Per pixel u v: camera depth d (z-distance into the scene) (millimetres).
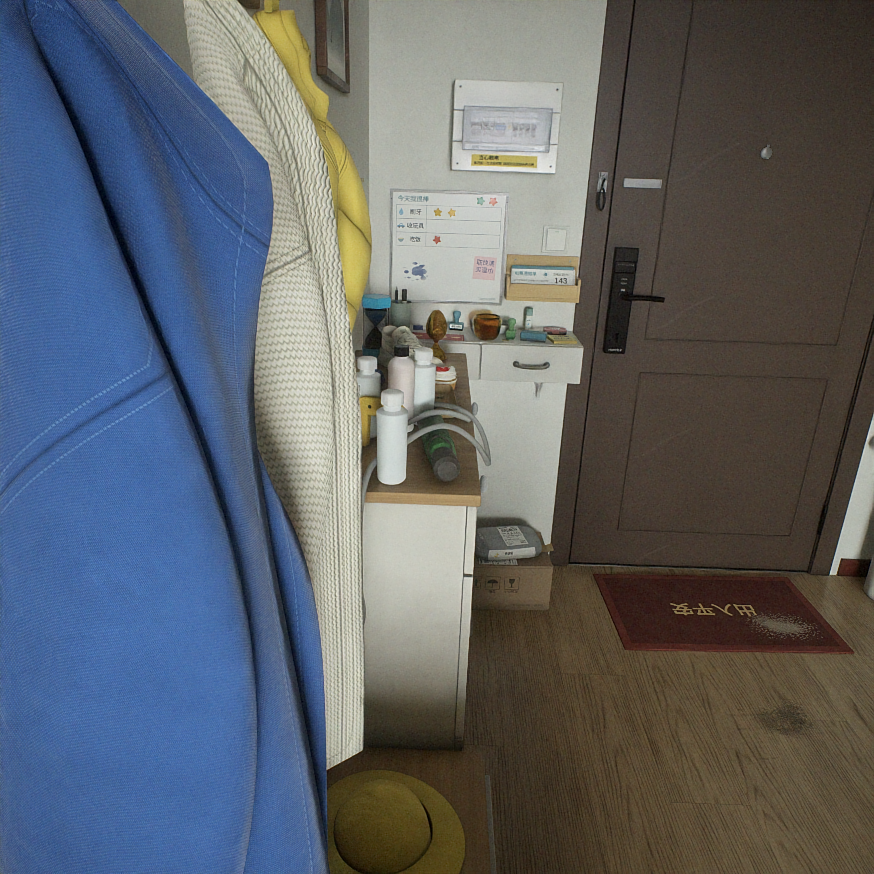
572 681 2117
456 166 2148
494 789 1739
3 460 284
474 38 2097
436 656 1221
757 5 2053
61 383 269
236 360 343
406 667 1231
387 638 1209
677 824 1662
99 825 316
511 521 2680
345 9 1512
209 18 510
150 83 274
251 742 326
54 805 318
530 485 2624
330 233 590
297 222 543
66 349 266
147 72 270
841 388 2466
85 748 307
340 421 651
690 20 2067
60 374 268
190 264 305
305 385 568
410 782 1196
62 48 261
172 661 299
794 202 2247
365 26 2008
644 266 2328
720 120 2165
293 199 541
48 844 324
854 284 2336
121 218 284
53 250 257
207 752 313
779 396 2481
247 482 347
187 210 306
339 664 730
